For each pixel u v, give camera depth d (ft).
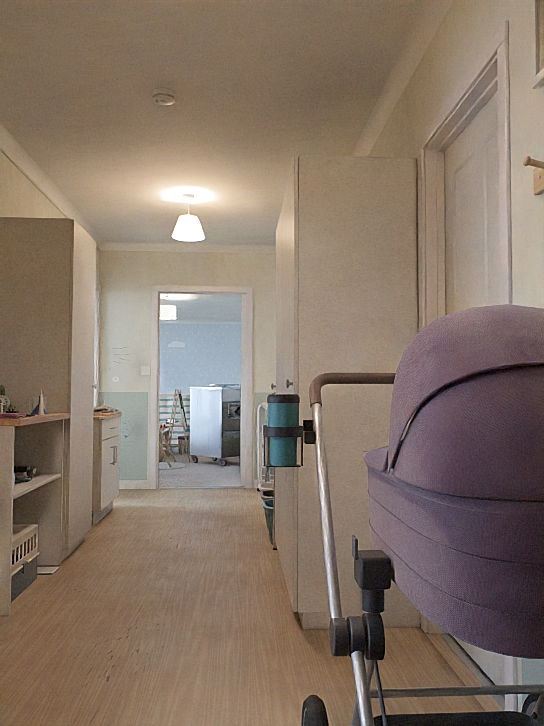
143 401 21.522
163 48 9.354
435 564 3.260
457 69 7.650
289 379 9.641
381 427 8.970
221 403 28.149
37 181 14.834
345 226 9.067
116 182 15.353
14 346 12.253
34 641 8.332
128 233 20.299
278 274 12.422
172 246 21.756
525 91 5.829
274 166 14.229
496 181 7.179
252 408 21.748
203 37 9.060
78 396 12.862
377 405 8.981
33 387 12.241
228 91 10.685
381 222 9.104
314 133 12.407
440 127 8.281
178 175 14.842
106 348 21.522
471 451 2.962
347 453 8.922
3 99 11.006
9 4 8.302
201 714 6.461
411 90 9.686
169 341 44.811
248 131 12.323
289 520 9.477
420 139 9.026
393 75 10.097
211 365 44.927
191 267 21.833
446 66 8.057
